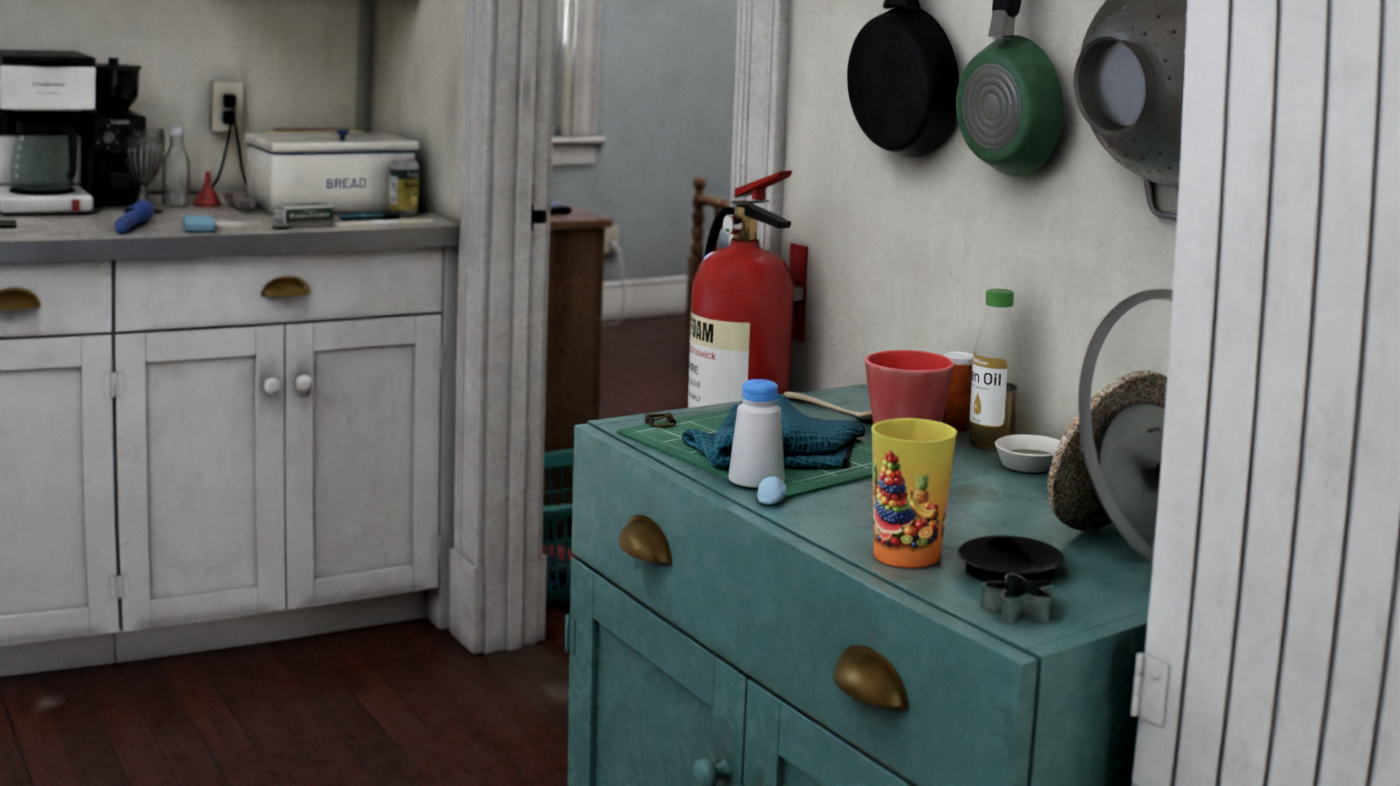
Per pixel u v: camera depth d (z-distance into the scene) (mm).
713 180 6857
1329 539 1073
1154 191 1672
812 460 1683
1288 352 1115
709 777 1512
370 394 3154
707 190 6841
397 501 3190
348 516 3128
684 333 6370
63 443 2796
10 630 2723
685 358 5927
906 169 2032
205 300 2947
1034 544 1415
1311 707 1072
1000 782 1197
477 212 3149
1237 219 1162
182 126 3291
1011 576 1325
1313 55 1109
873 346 2077
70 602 2798
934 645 1275
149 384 2892
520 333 3150
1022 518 1542
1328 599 1069
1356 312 1067
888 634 1328
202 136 3517
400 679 2975
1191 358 1194
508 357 3147
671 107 6726
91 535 2817
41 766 2451
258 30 3589
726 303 2104
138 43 3428
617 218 6587
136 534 2868
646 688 1697
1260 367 1142
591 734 1794
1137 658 1212
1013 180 1861
